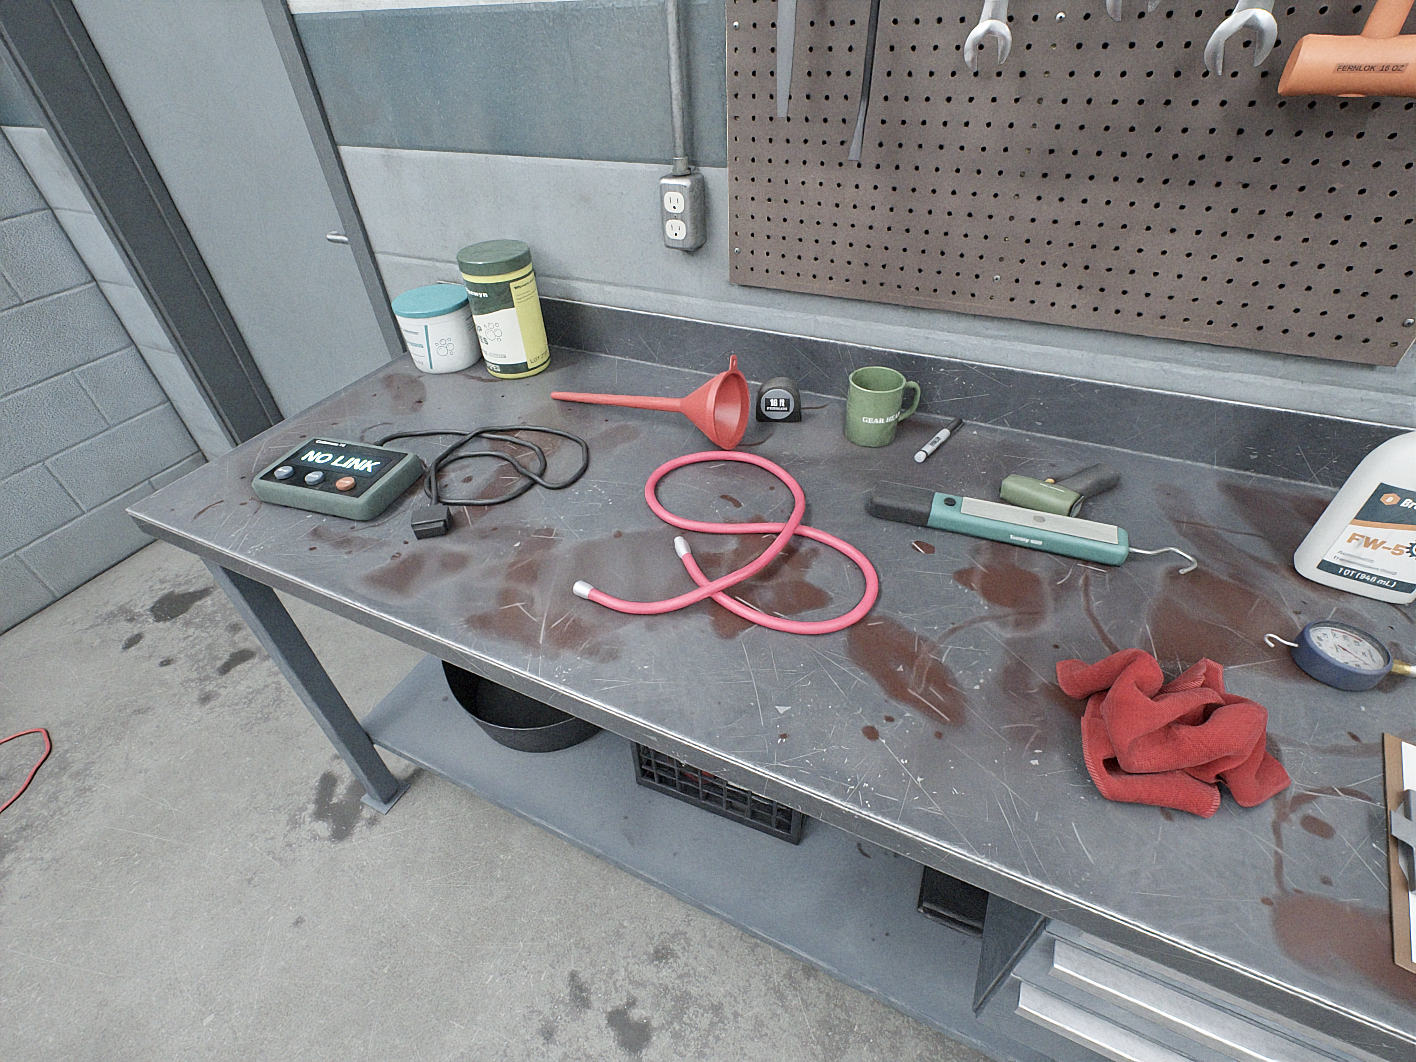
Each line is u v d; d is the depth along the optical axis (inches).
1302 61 23.88
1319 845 21.22
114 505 86.77
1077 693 25.46
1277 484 35.35
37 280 74.57
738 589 31.16
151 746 66.69
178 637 78.00
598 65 38.75
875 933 43.13
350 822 59.61
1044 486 33.77
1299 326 30.87
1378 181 26.97
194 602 82.43
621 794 51.27
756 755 24.56
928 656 27.66
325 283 70.51
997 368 38.71
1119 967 23.76
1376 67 23.22
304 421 45.43
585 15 37.44
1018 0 28.49
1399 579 27.85
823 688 26.70
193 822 60.30
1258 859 20.98
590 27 37.70
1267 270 30.18
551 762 53.64
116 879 56.67
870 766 24.01
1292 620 28.24
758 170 37.38
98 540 86.15
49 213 74.07
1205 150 28.70
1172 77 27.81
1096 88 29.06
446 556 33.92
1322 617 28.31
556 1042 46.56
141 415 86.99
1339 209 27.96
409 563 33.64
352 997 49.21
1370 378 31.61
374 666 73.29
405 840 58.12
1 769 65.45
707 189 40.27
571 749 54.47
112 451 85.07
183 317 77.82
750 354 45.44
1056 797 22.82
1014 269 34.67
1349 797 22.36
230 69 58.90
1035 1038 30.11
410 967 50.55
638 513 35.95
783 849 47.50
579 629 29.70
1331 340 30.66
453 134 45.79
